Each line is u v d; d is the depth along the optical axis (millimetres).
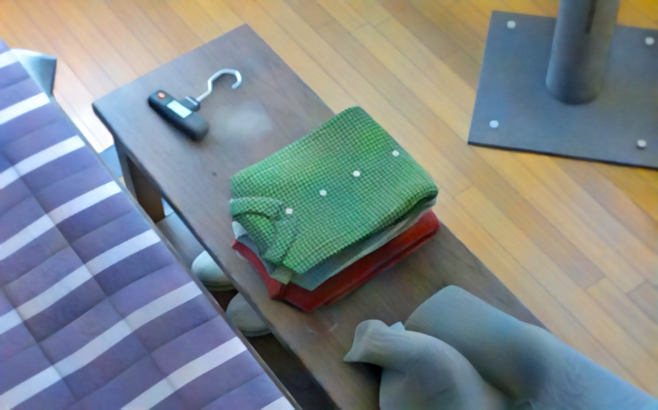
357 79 2597
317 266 1678
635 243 2307
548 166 2429
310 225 1674
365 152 1740
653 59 2574
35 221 1658
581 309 2224
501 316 1607
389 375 1605
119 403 1489
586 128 2468
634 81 2539
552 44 2615
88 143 1964
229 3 2757
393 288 1732
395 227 1699
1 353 1543
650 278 2257
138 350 1525
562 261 2290
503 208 2371
